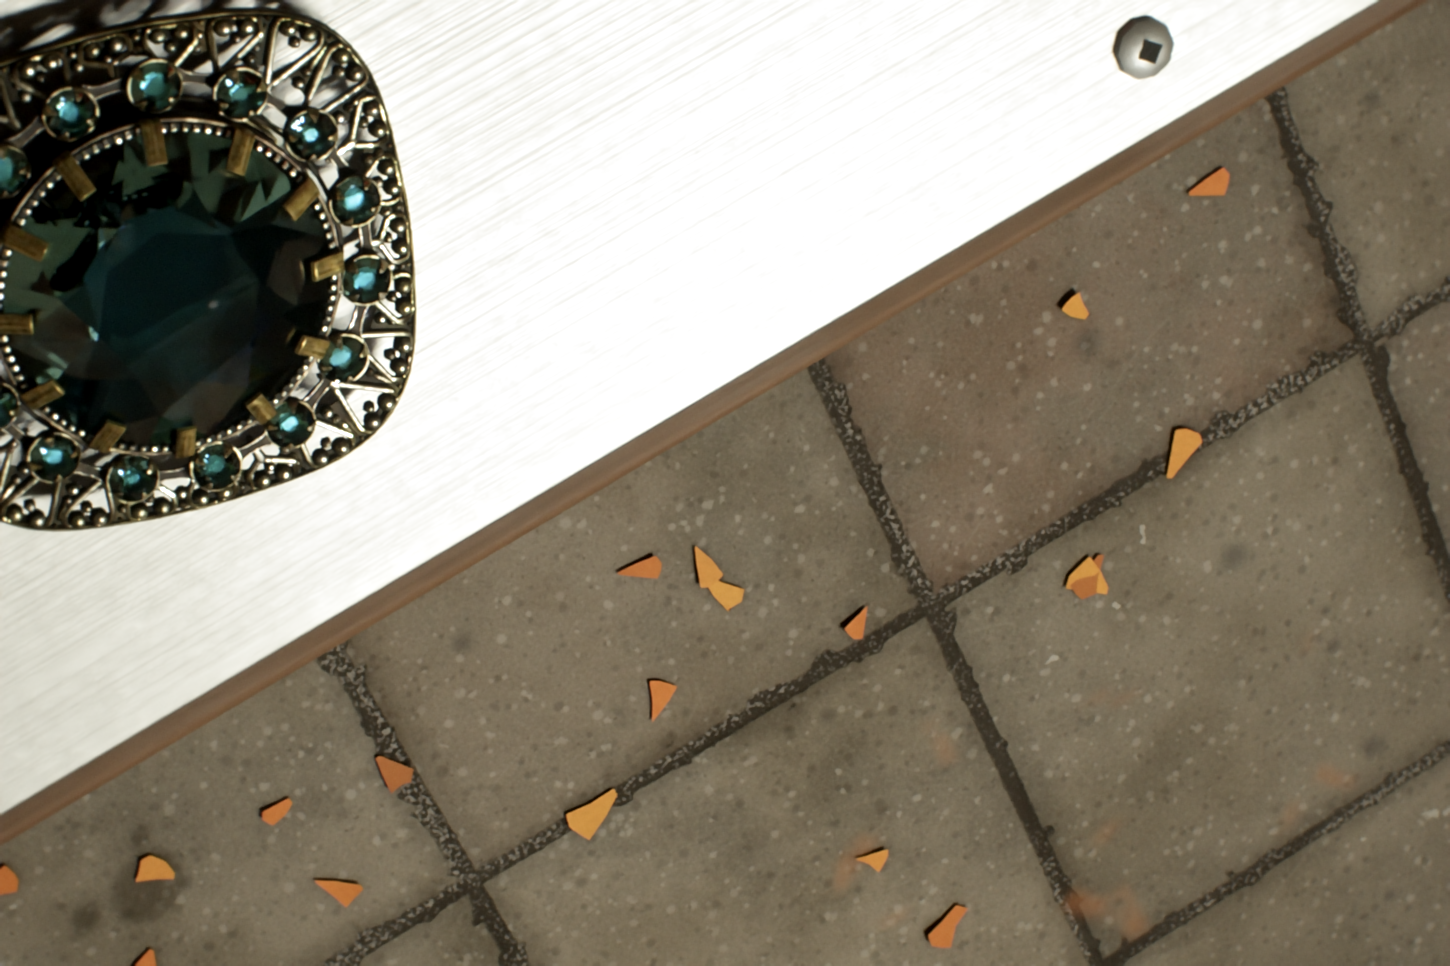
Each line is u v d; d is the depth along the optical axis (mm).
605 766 1293
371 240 266
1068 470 1315
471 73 269
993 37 284
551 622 1260
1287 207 1303
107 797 1222
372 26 264
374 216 264
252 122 260
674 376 286
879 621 1311
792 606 1294
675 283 283
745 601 1286
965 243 291
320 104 265
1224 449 1338
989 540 1315
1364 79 1293
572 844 1301
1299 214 1307
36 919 1231
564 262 278
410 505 282
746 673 1299
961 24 282
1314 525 1369
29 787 280
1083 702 1362
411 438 279
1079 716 1364
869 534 1294
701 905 1334
